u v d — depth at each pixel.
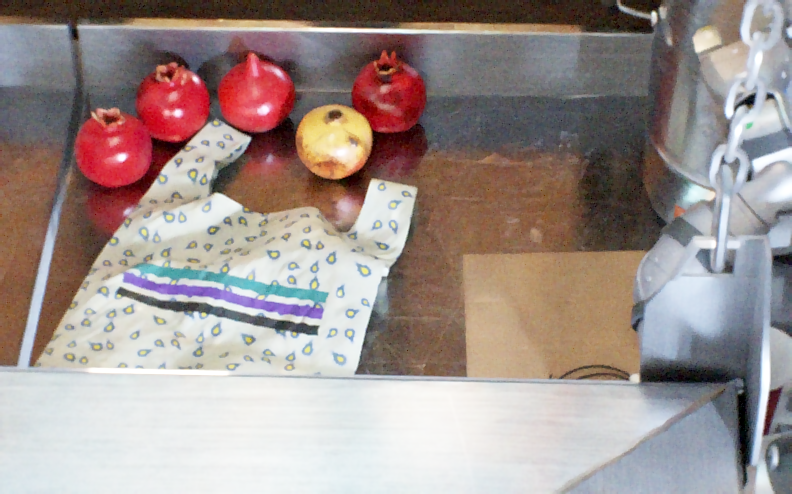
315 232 2.595
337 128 2.678
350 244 2.599
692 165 2.550
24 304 2.598
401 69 2.744
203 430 1.072
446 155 2.752
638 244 2.641
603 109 2.802
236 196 2.712
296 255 2.574
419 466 1.034
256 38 2.780
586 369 2.504
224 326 2.553
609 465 1.037
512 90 2.820
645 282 2.180
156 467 1.035
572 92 2.817
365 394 1.110
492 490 1.014
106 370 1.135
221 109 2.763
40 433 1.070
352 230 2.663
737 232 2.157
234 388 1.118
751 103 2.194
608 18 2.829
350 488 1.014
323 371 2.513
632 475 1.042
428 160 2.747
